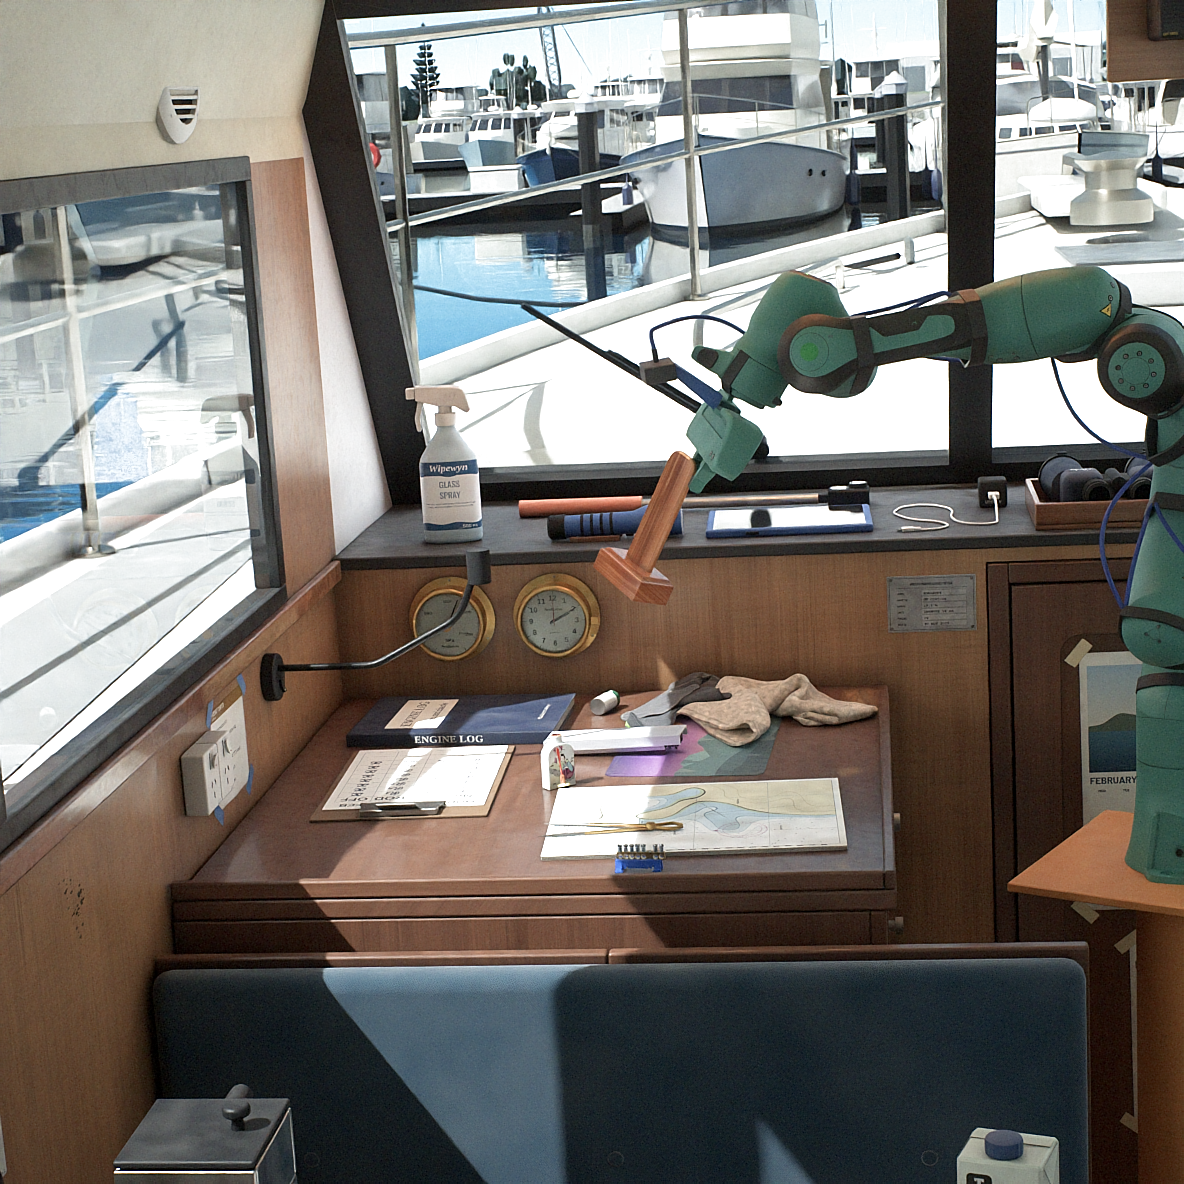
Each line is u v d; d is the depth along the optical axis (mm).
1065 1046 2432
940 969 2440
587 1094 2504
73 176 2399
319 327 3469
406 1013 2508
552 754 2990
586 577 3460
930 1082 2457
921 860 3493
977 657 3418
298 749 3262
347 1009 2515
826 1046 2462
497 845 2784
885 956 2483
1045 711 3419
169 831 2663
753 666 3459
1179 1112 3011
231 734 2926
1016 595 3388
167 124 2707
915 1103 2464
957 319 2850
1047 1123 2452
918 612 3413
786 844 2706
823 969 2456
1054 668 3404
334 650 3497
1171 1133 3021
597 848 2732
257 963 2567
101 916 2423
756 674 3461
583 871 2671
